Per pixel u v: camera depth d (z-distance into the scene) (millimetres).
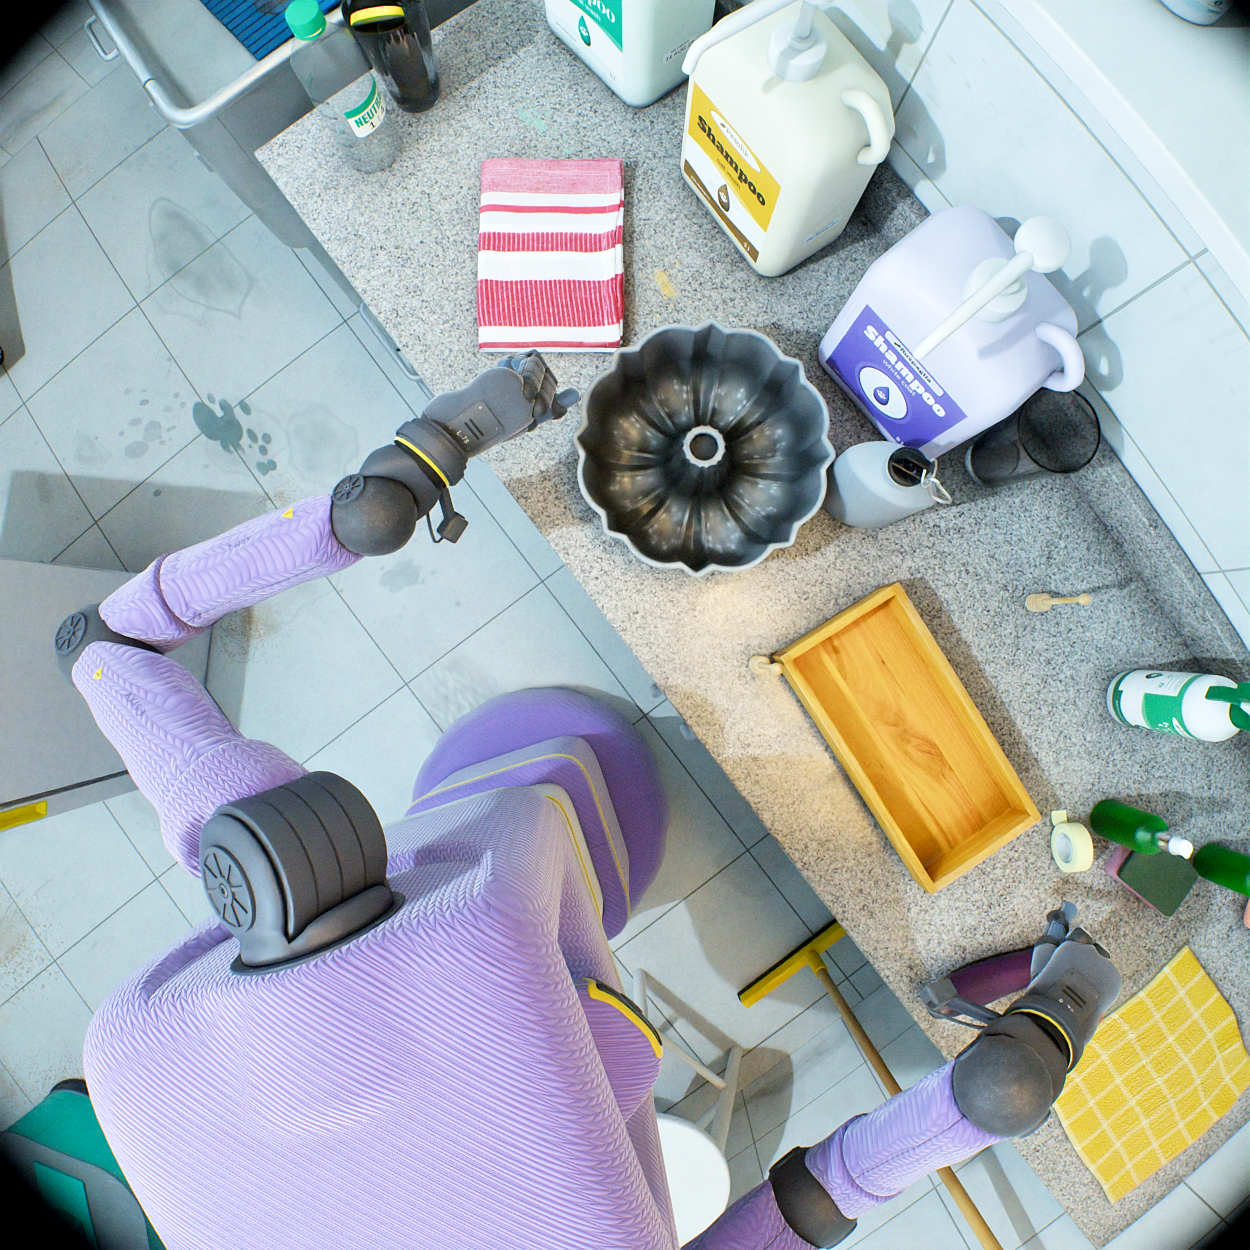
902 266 611
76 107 1728
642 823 1528
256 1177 414
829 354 791
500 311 813
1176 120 315
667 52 763
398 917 472
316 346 1724
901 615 796
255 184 980
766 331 835
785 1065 1674
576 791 1254
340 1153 421
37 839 1672
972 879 822
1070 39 315
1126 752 830
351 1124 421
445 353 826
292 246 1166
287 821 457
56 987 1661
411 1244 421
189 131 834
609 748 1531
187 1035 424
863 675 815
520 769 1256
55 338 1709
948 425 697
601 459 810
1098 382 729
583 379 828
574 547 823
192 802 471
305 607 1705
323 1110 414
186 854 478
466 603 1714
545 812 751
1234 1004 825
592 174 819
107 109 1730
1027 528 835
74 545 1696
